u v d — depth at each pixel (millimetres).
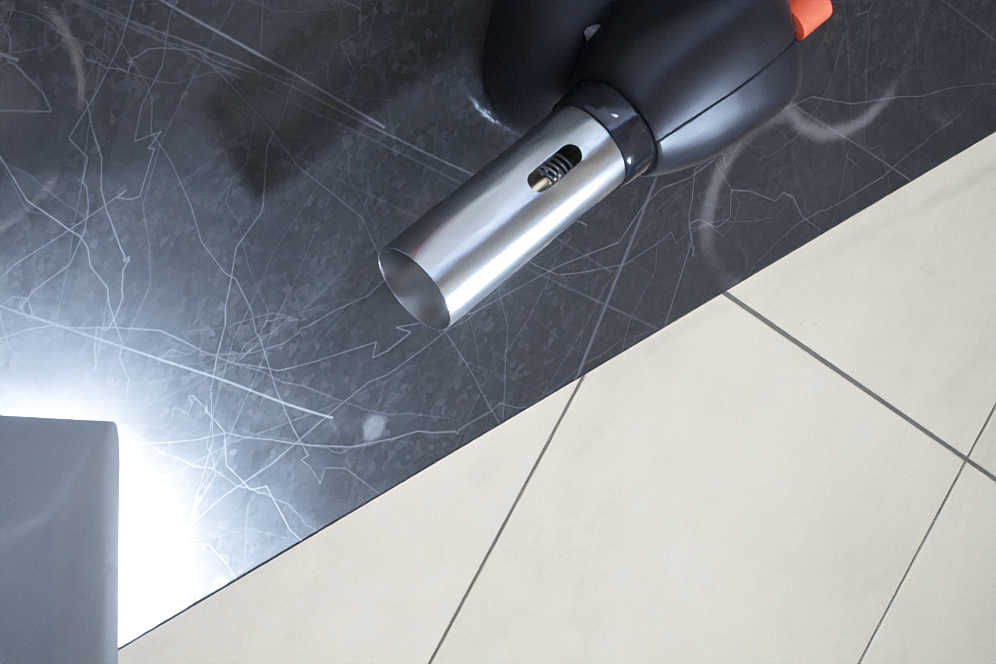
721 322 2194
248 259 583
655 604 2265
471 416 653
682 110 584
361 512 1966
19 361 549
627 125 580
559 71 603
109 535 149
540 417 2073
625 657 2261
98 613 146
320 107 583
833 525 2415
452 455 2015
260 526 615
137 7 538
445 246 559
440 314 576
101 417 569
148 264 564
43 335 551
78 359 559
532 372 664
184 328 577
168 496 591
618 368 2120
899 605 2542
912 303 2380
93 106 539
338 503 630
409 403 636
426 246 559
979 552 2613
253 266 585
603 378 2111
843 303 2306
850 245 2283
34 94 528
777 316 2245
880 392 2394
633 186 666
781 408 2295
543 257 652
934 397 2459
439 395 642
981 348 2487
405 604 2037
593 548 2178
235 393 595
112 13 535
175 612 605
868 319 2341
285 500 618
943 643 2625
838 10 700
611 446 2148
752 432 2278
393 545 2004
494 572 2099
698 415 2215
